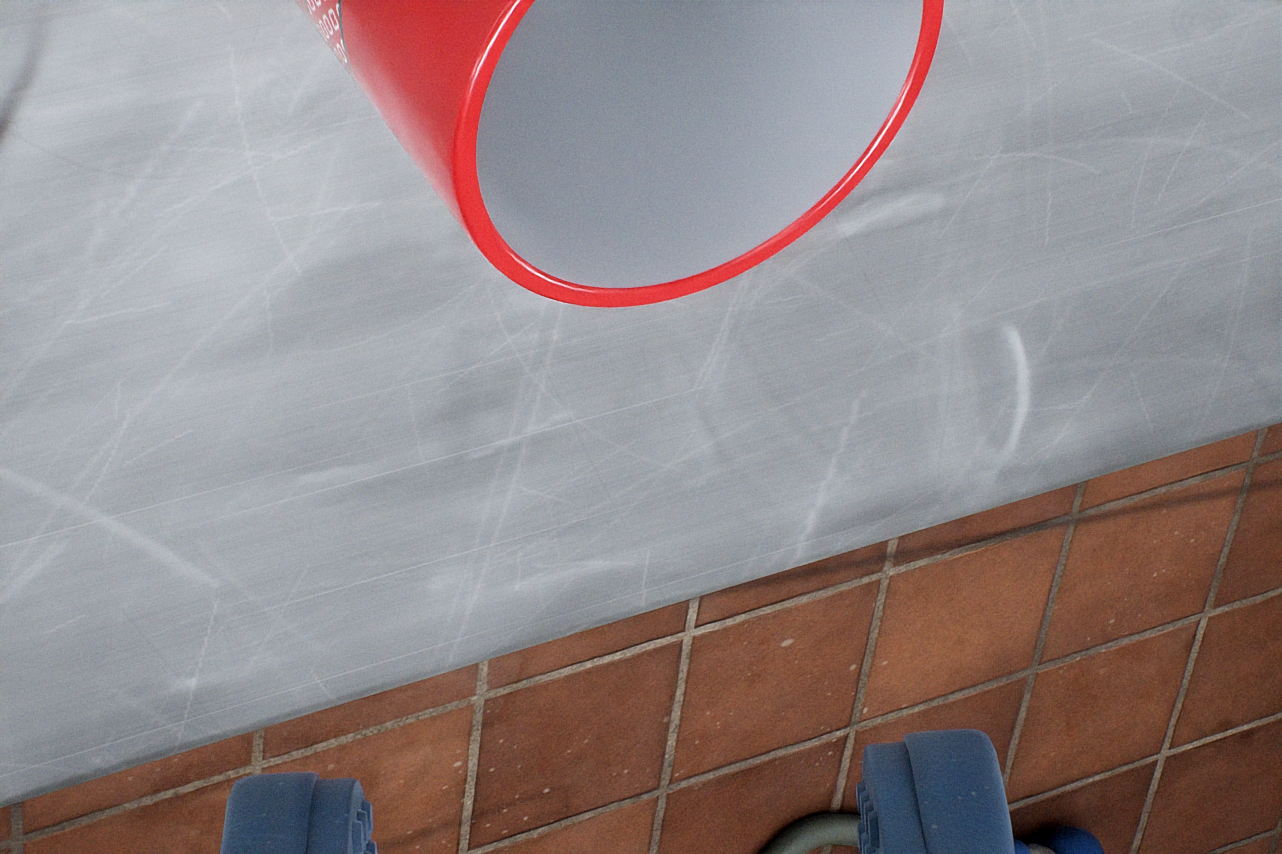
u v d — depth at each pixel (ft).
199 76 1.834
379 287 2.004
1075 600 8.168
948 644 8.027
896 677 8.011
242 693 2.183
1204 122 2.281
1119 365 2.415
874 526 2.398
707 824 8.026
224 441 2.025
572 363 2.130
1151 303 2.385
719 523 2.309
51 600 2.042
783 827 8.193
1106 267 2.333
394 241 1.985
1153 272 2.363
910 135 2.145
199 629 2.123
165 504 2.035
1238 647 8.670
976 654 8.112
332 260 1.971
